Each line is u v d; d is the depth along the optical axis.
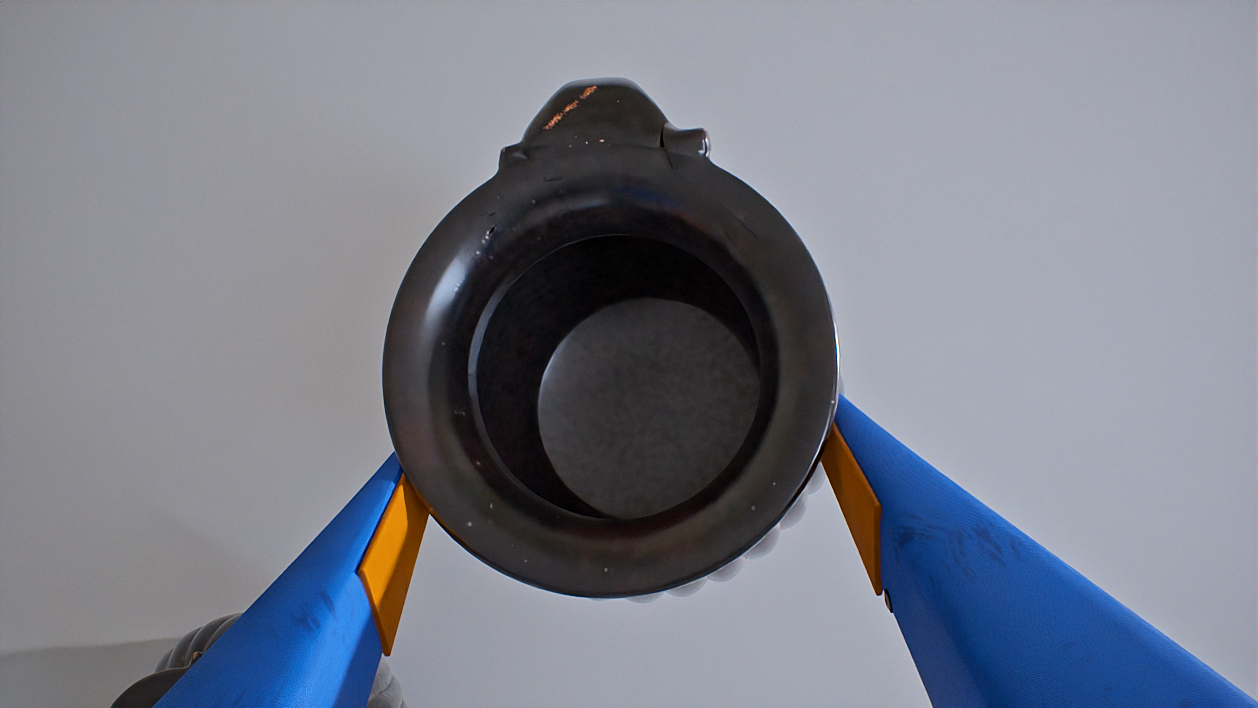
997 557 0.117
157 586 0.347
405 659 0.341
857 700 0.332
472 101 0.342
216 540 0.346
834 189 0.334
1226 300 0.325
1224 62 0.326
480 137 0.342
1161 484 0.326
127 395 0.349
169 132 0.349
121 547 0.348
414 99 0.343
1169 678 0.089
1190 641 0.325
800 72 0.335
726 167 0.337
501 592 0.340
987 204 0.331
